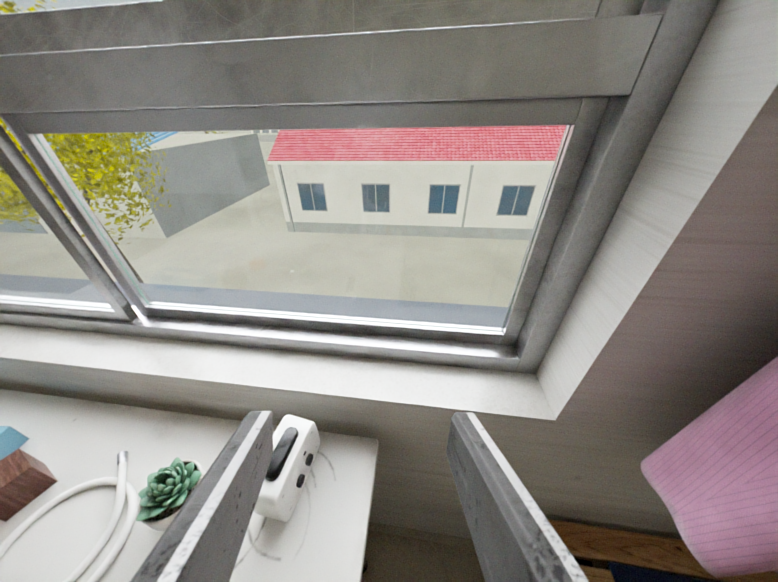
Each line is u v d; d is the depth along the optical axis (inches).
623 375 14.21
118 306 22.98
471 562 34.57
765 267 10.08
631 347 13.08
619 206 12.77
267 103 12.35
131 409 22.70
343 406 19.83
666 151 10.49
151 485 14.68
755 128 7.88
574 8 10.27
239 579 14.33
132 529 16.15
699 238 9.82
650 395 14.78
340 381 19.93
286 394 19.96
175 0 11.74
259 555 15.09
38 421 21.99
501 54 10.31
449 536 34.00
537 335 17.97
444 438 20.46
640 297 11.49
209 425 21.39
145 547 15.47
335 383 19.79
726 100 8.51
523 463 20.98
